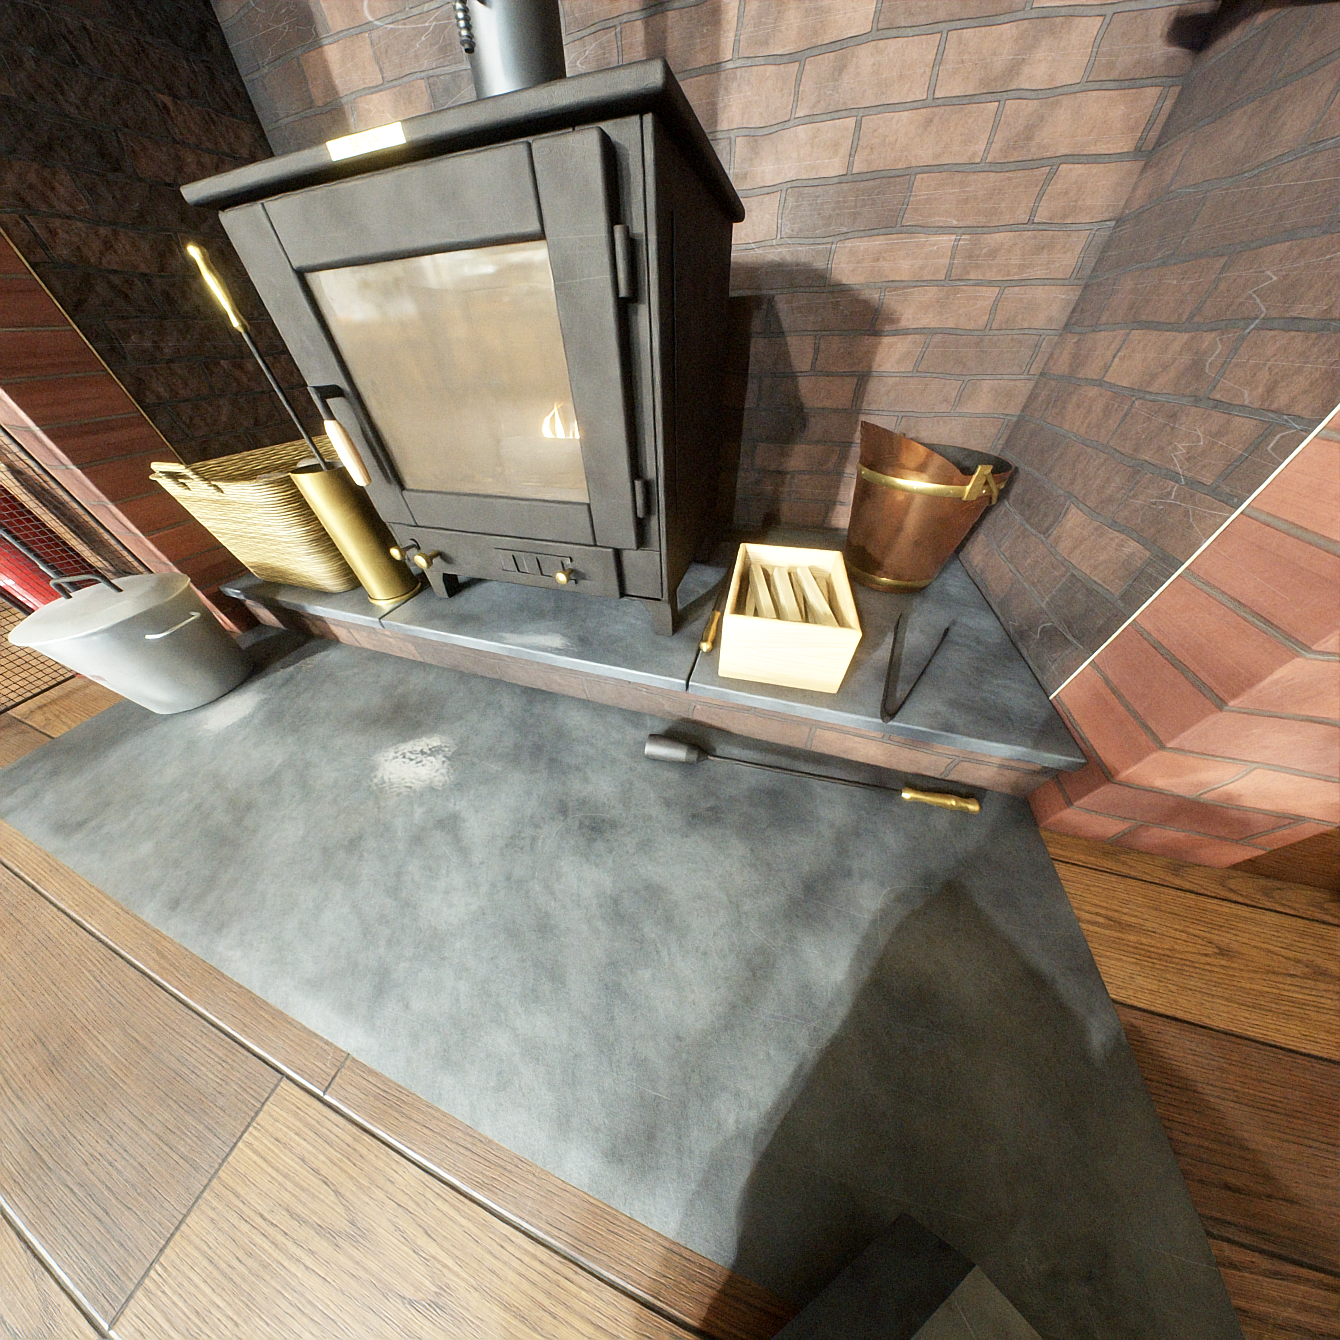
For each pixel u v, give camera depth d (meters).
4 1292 0.262
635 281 0.364
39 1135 0.330
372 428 0.541
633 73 0.267
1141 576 0.461
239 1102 0.353
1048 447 0.676
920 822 0.558
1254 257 0.381
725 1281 0.280
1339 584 0.286
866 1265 0.242
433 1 0.635
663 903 0.485
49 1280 0.269
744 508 1.101
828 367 0.831
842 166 0.639
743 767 0.639
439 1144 0.336
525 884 0.505
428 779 0.631
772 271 0.755
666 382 0.430
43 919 0.473
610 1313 0.270
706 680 0.617
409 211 0.354
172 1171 0.318
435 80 0.702
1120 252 0.571
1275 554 0.331
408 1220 0.303
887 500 0.691
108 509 0.750
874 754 0.618
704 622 0.743
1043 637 0.610
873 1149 0.327
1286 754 0.361
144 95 0.658
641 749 0.671
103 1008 0.405
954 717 0.546
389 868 0.522
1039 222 0.615
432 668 0.852
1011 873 0.500
